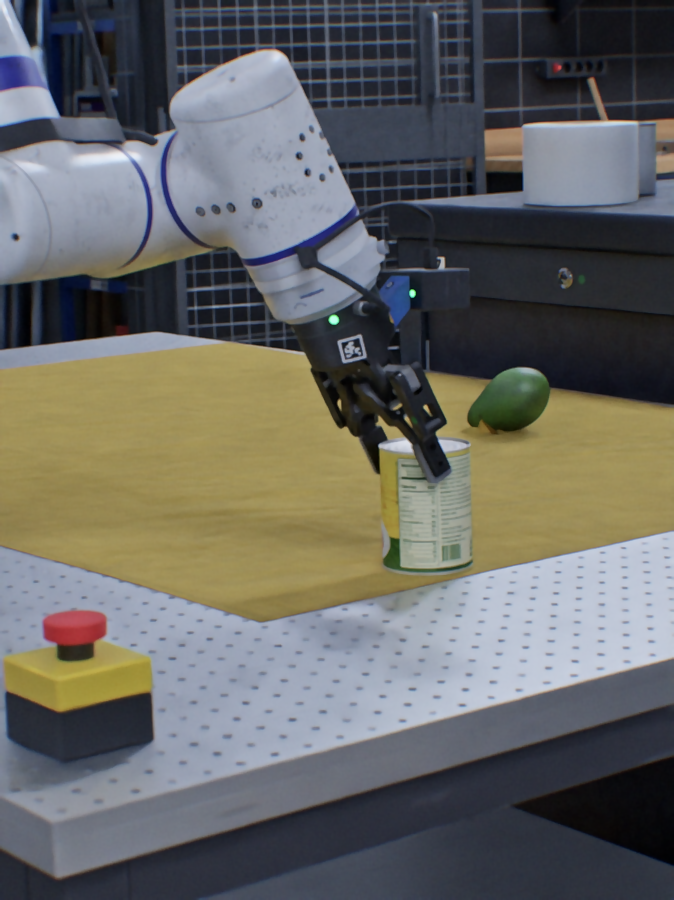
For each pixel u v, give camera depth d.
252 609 1.681
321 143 1.677
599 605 1.664
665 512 1.987
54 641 1.342
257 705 1.432
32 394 2.844
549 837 2.737
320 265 1.658
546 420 2.510
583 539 1.887
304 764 1.326
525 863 2.651
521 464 2.245
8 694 1.366
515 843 2.720
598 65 6.927
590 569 1.781
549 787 1.472
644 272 2.736
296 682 1.482
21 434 2.532
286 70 1.657
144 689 1.354
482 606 1.672
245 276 6.203
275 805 1.318
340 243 1.681
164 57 5.854
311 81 5.986
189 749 1.344
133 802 1.253
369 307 1.684
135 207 1.679
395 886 2.591
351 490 2.137
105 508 2.087
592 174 2.880
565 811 3.003
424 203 3.048
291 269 1.678
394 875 2.626
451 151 6.131
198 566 1.832
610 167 2.885
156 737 1.370
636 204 2.887
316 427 2.514
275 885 2.606
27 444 2.462
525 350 2.944
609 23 6.969
